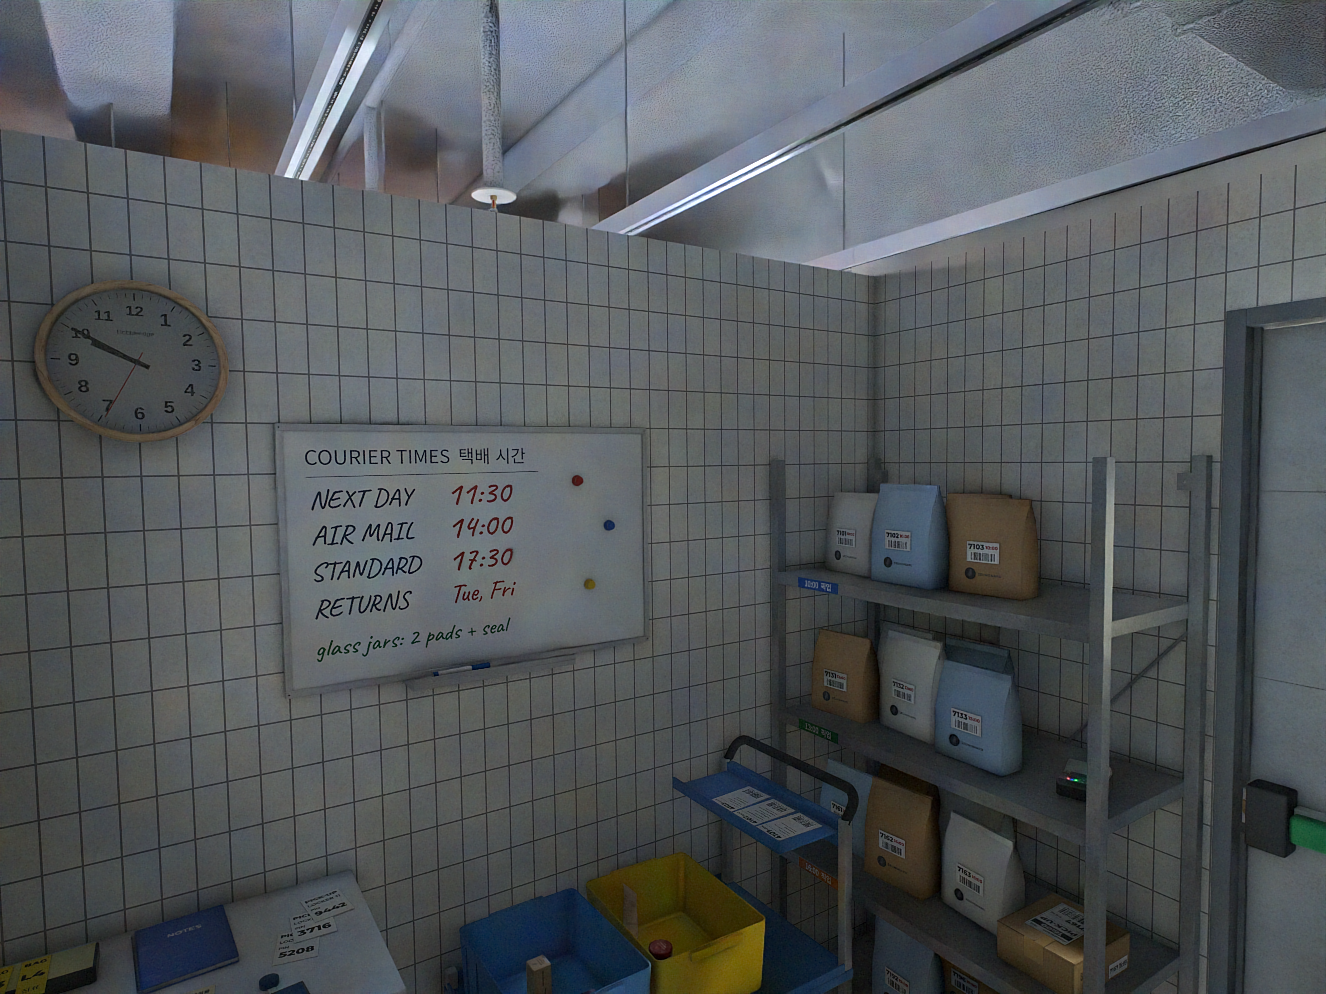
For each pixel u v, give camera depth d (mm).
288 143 2084
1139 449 1890
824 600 2498
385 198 1719
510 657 1905
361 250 1696
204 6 3299
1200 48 2972
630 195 5727
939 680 2005
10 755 1405
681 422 2170
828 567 2368
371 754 1749
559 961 1925
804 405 2418
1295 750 1696
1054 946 1734
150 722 1519
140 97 3496
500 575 1886
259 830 1631
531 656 1934
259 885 1635
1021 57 3580
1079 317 2000
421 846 1819
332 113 1788
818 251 4722
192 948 1437
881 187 4295
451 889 1862
